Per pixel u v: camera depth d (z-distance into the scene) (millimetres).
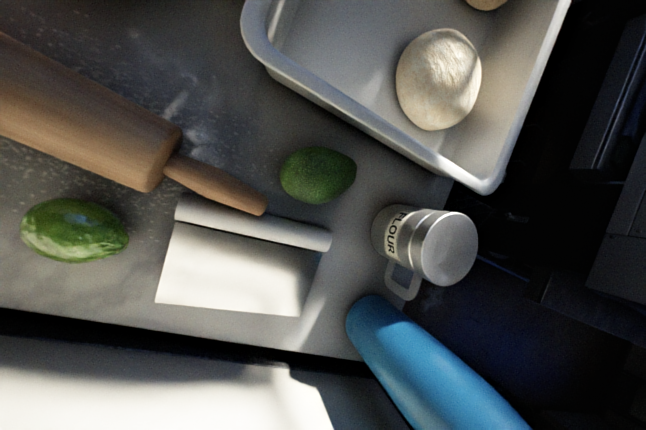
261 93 244
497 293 1835
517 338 2014
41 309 205
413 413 190
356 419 262
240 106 239
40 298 204
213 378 239
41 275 202
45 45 185
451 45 259
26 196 192
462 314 1723
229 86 233
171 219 231
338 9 259
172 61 214
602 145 583
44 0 181
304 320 297
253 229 236
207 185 200
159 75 212
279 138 257
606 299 824
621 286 515
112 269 219
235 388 238
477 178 287
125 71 204
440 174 315
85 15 190
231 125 238
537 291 696
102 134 159
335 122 277
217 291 252
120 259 220
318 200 231
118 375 204
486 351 1884
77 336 224
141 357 230
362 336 268
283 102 253
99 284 217
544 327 2144
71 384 183
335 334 316
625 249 529
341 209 294
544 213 692
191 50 218
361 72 278
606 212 582
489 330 1862
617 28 700
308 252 275
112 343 232
